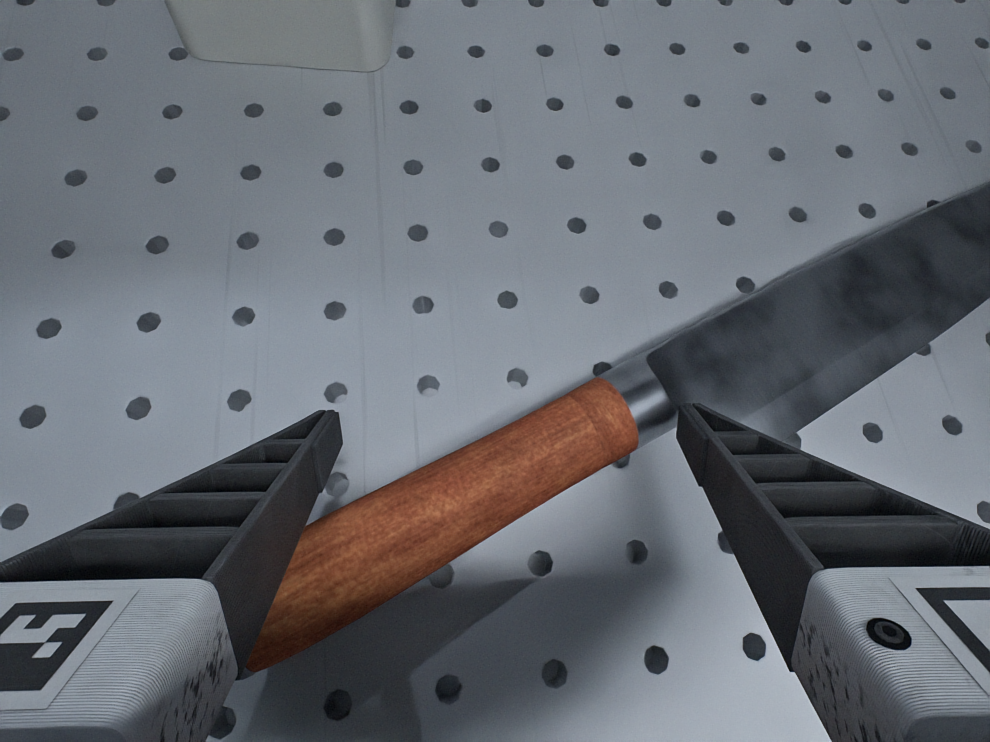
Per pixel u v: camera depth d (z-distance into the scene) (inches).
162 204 6.89
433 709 5.25
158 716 2.81
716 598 5.80
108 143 7.13
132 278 6.52
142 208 6.85
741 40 8.72
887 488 4.11
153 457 5.84
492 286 6.87
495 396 6.37
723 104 8.22
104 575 3.89
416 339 6.54
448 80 7.96
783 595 3.67
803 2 9.14
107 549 3.80
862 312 6.75
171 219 6.83
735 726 5.41
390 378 6.35
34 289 6.38
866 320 6.72
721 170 7.79
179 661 2.99
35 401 5.94
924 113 8.48
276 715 5.14
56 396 5.98
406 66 7.99
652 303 6.96
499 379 6.45
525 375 6.57
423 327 6.60
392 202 7.17
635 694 5.44
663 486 6.17
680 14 8.81
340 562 4.70
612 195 7.49
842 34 8.95
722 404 6.10
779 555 3.71
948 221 7.44
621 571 5.82
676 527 6.02
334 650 5.36
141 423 5.95
